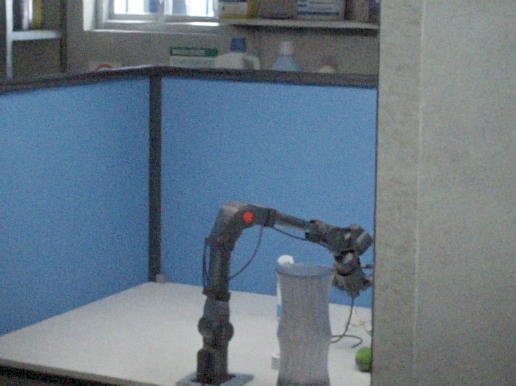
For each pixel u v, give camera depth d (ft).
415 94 5.438
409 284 5.520
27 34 17.170
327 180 13.682
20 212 12.498
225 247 10.845
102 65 17.748
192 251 14.457
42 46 18.130
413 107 5.447
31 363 11.502
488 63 5.332
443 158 5.446
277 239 13.992
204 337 11.018
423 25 5.407
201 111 14.260
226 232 10.838
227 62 16.101
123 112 13.980
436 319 5.518
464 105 5.389
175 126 14.417
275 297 13.998
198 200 14.370
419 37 5.410
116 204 13.963
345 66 16.282
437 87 5.430
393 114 5.486
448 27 5.389
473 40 5.350
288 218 11.148
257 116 13.972
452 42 5.387
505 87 5.311
